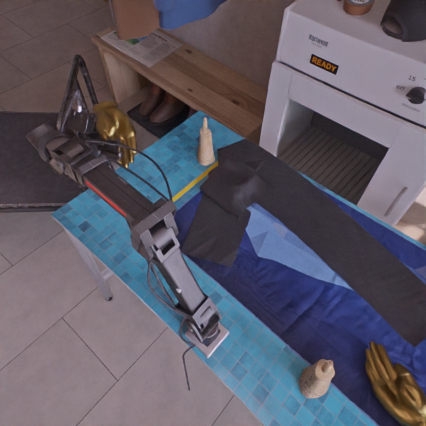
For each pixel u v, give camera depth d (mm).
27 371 1665
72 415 1571
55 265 1942
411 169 1230
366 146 1827
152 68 2151
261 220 1249
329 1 1233
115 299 1836
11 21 3189
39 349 1713
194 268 1147
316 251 1181
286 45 1285
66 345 1719
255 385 966
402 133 1174
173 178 1356
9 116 2142
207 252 1175
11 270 1929
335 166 1805
